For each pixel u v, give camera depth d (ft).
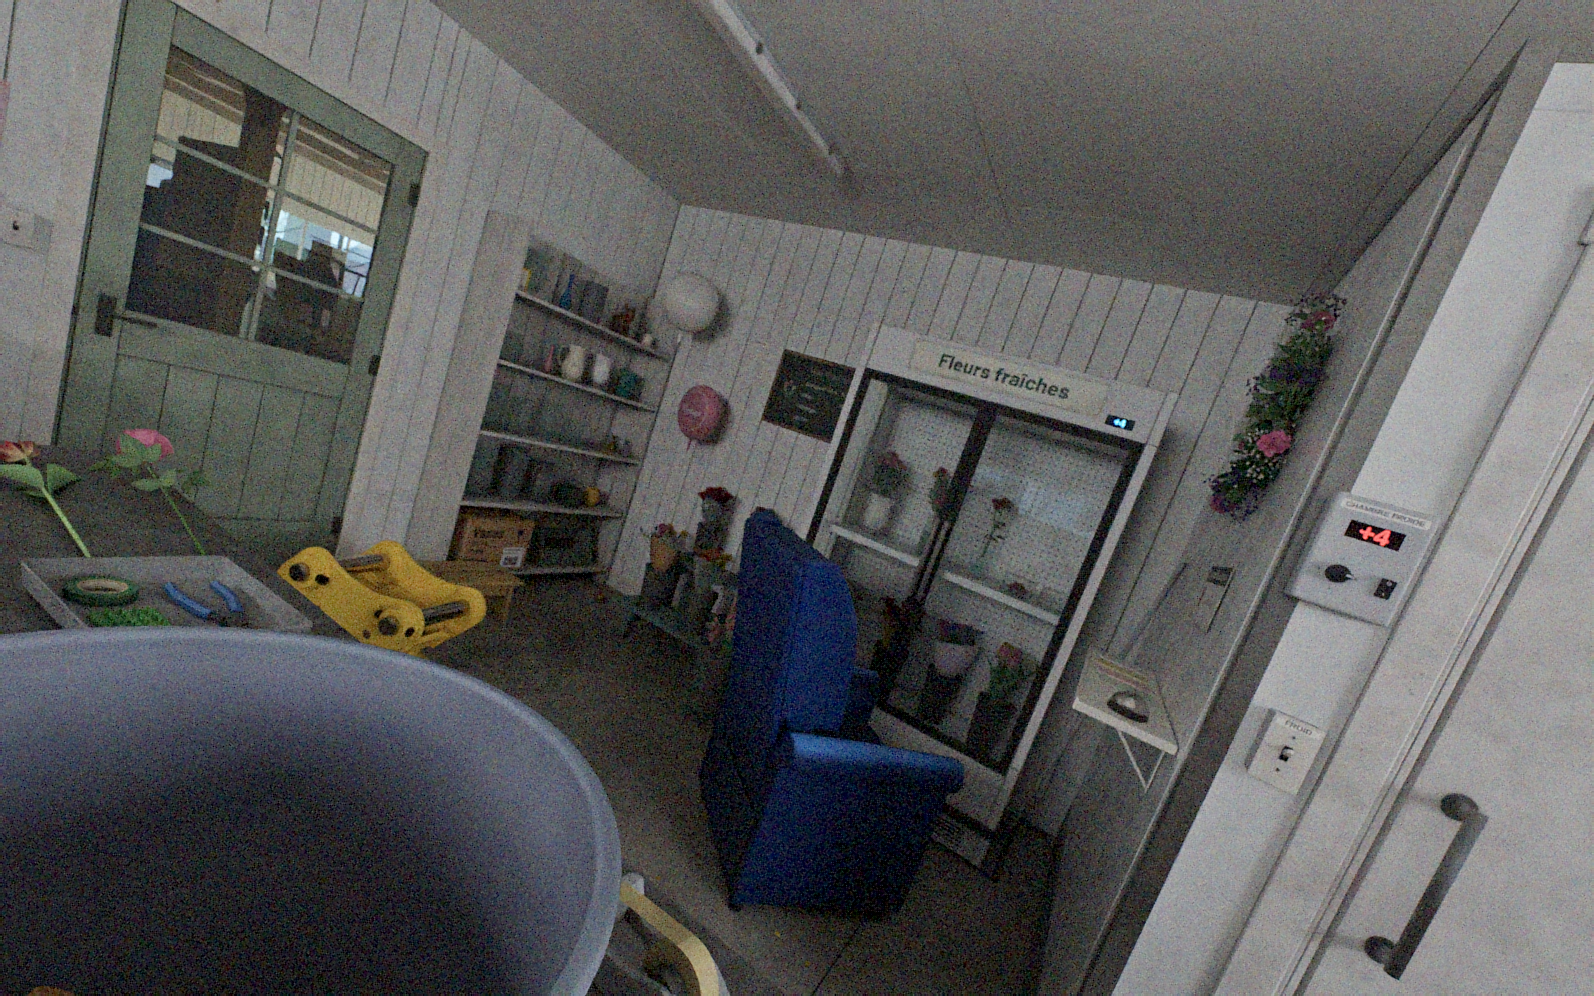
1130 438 7.594
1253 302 8.999
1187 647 5.457
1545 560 3.055
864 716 8.136
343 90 8.307
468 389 10.520
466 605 8.123
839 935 6.344
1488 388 3.159
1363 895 3.335
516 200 10.769
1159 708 5.109
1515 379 3.115
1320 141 5.625
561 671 9.719
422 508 11.023
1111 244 8.839
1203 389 9.253
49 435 7.214
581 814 0.996
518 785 1.131
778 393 12.561
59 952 1.014
